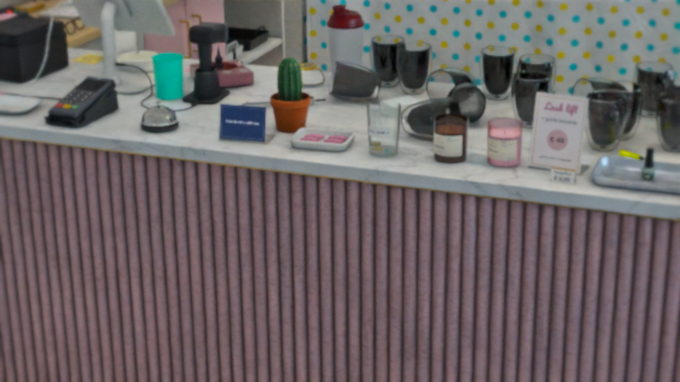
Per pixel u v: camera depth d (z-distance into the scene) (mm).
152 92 3074
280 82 2740
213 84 2996
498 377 2644
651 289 2457
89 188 2853
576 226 2465
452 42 3238
